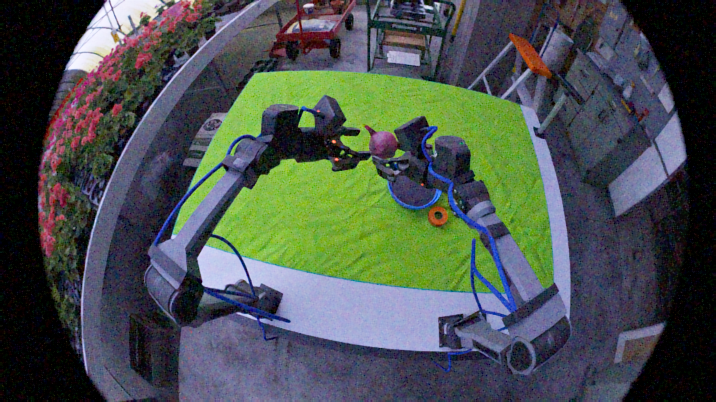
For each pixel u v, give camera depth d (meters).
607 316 1.080
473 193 0.371
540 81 0.898
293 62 2.306
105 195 0.652
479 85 1.527
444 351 0.594
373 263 0.687
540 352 0.198
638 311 0.980
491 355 0.333
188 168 1.721
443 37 1.349
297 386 1.071
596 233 1.425
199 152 1.660
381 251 0.702
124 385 0.759
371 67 1.728
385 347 0.582
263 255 0.694
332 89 1.007
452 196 0.367
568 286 0.618
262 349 1.163
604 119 1.208
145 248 1.398
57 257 0.380
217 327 1.199
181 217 0.745
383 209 0.759
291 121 0.417
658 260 1.157
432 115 0.936
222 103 2.061
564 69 2.232
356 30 2.642
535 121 0.958
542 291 0.246
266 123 0.393
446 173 0.435
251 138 0.397
